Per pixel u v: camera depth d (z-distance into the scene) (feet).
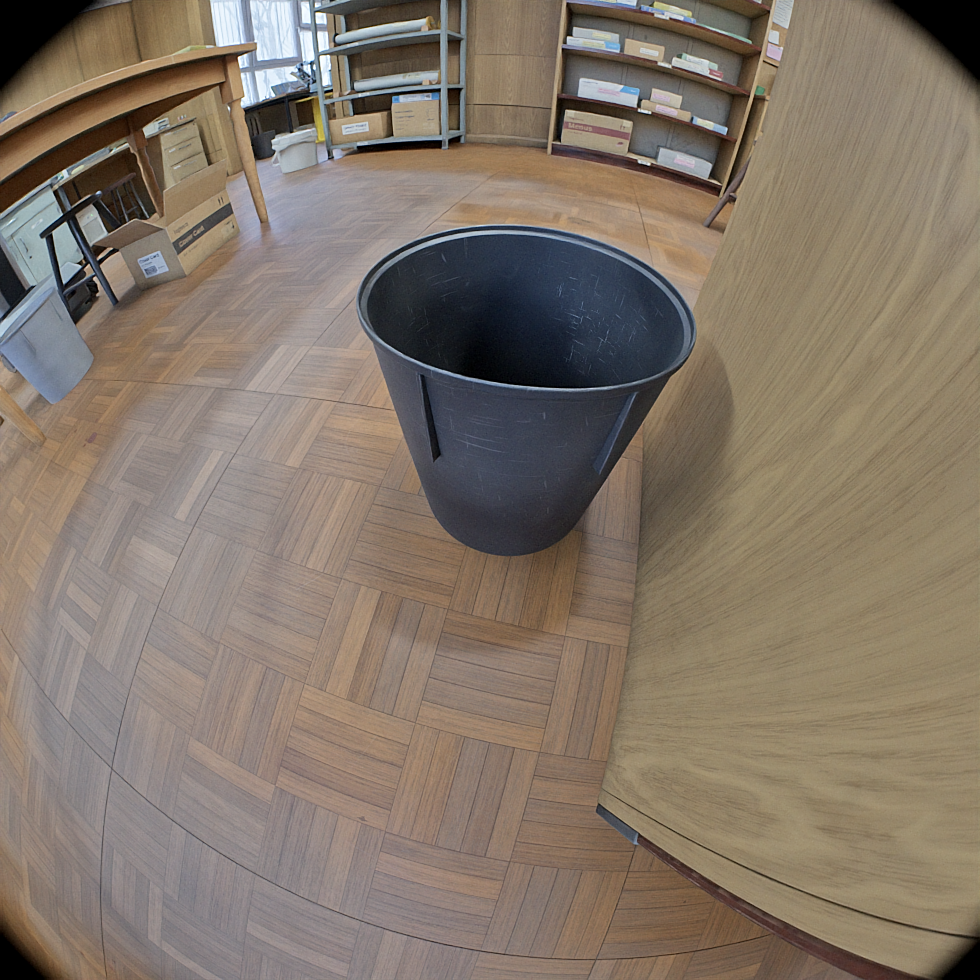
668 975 0.574
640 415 0.785
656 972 0.592
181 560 1.323
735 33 2.133
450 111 5.413
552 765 1.054
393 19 3.174
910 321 0.258
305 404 1.747
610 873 0.851
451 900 0.801
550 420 0.680
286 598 1.286
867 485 0.358
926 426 0.251
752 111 3.272
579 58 3.793
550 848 0.909
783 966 0.461
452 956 0.675
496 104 5.168
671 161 4.875
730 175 4.746
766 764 0.402
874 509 0.340
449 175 4.080
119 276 3.259
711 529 0.850
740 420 0.781
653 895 0.790
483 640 1.255
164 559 1.318
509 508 1.025
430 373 0.618
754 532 0.652
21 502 1.394
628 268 0.920
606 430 0.750
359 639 1.234
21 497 1.414
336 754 1.036
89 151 1.334
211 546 1.364
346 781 0.993
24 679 0.879
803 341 0.528
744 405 0.766
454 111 5.407
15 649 0.937
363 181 4.079
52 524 1.341
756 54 2.155
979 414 0.167
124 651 1.095
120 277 3.221
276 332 2.069
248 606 1.258
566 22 2.820
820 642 0.393
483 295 1.154
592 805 0.983
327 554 1.379
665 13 2.069
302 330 2.065
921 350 0.247
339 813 0.934
